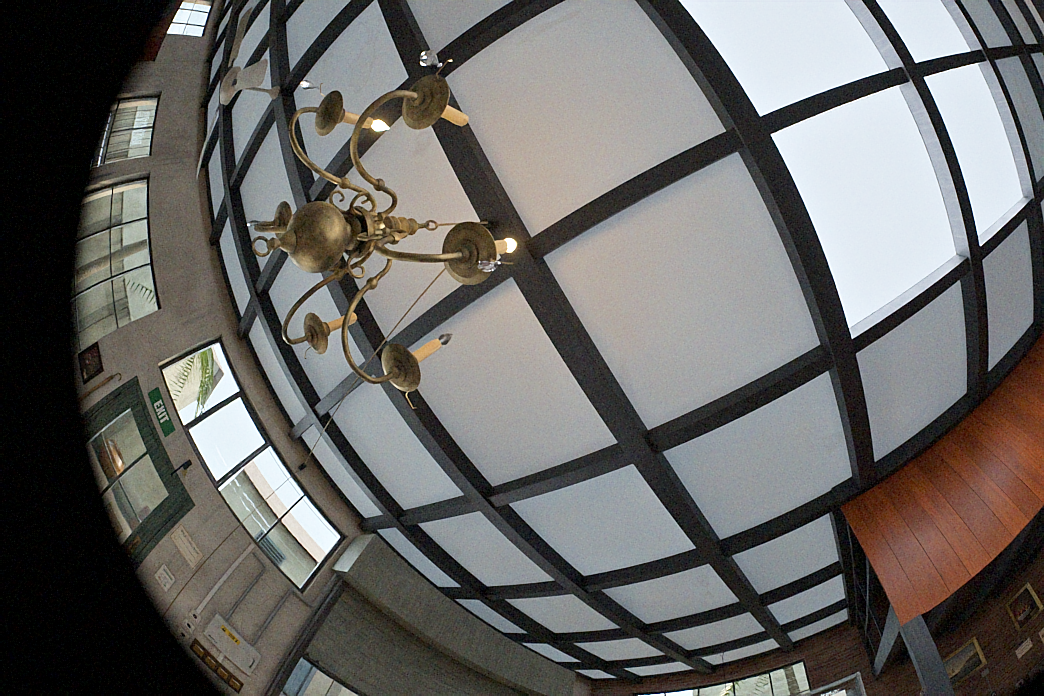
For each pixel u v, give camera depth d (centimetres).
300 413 174.9
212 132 105.5
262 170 125.9
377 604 146.7
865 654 159.2
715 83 99.0
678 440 139.4
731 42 102.2
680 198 122.9
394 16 92.0
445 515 168.1
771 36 99.3
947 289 111.9
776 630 193.5
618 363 142.4
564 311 125.5
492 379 149.2
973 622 92.7
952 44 79.7
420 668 137.2
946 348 129.5
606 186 123.6
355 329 135.2
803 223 110.1
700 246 127.3
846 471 152.7
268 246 30.5
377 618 144.9
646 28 104.1
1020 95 74.3
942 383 134.9
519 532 164.5
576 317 135.1
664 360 140.7
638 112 114.9
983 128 92.0
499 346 144.4
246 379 150.9
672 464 155.3
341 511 185.0
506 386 149.6
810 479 154.8
